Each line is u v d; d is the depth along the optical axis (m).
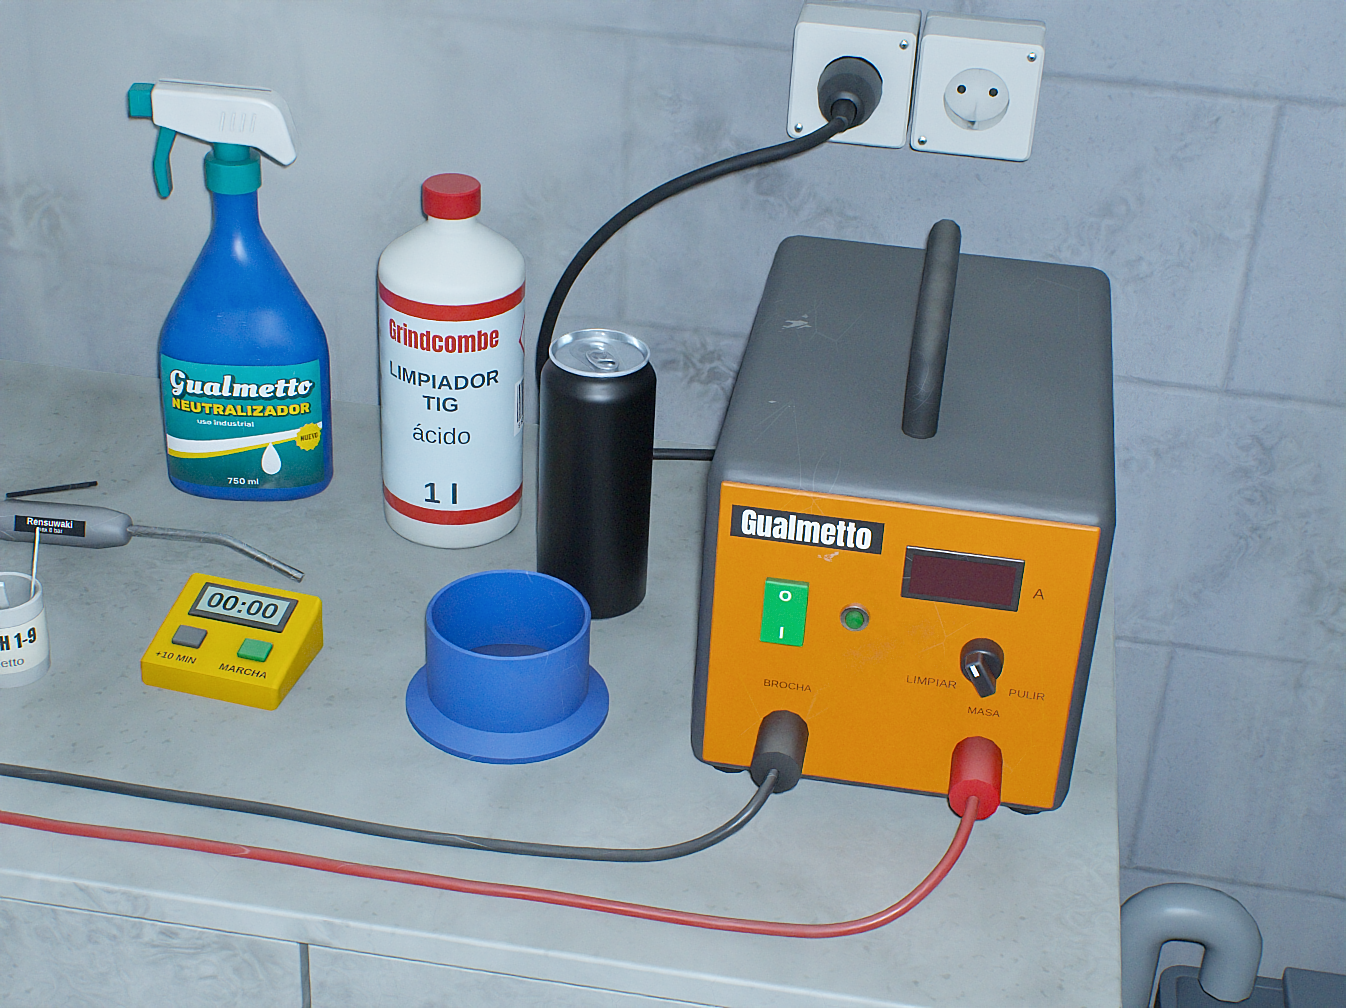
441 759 1.173
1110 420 1.125
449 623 1.222
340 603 1.299
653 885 1.092
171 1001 1.113
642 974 1.044
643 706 1.223
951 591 1.066
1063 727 1.097
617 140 1.397
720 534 1.074
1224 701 1.532
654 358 1.471
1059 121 1.342
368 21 1.385
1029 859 1.123
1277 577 1.476
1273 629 1.497
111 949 1.101
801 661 1.104
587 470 1.232
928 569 1.062
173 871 1.084
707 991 1.042
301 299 1.348
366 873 1.083
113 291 1.515
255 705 1.204
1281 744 1.542
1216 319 1.390
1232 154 1.335
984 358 1.172
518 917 1.067
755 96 1.367
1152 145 1.340
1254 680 1.519
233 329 1.334
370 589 1.314
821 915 1.078
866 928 1.046
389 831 1.110
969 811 1.074
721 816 1.142
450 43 1.383
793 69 1.299
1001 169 1.364
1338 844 1.577
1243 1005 1.645
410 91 1.404
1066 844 1.135
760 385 1.132
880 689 1.104
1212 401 1.419
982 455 1.078
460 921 1.062
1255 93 1.314
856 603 1.080
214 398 1.353
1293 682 1.515
